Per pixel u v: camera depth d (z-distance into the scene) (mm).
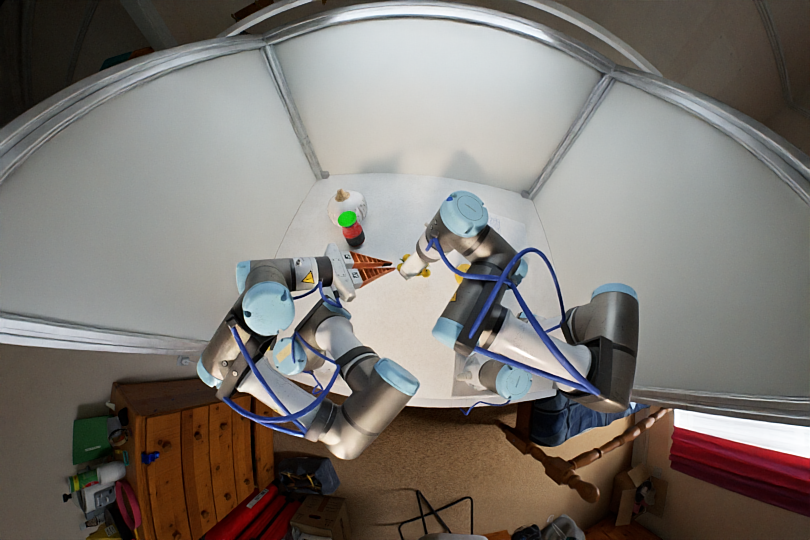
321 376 459
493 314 175
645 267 229
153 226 146
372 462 827
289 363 291
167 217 175
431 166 770
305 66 288
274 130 418
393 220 700
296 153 594
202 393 485
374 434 176
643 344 211
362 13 152
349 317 383
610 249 347
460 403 455
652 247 207
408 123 555
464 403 455
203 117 166
